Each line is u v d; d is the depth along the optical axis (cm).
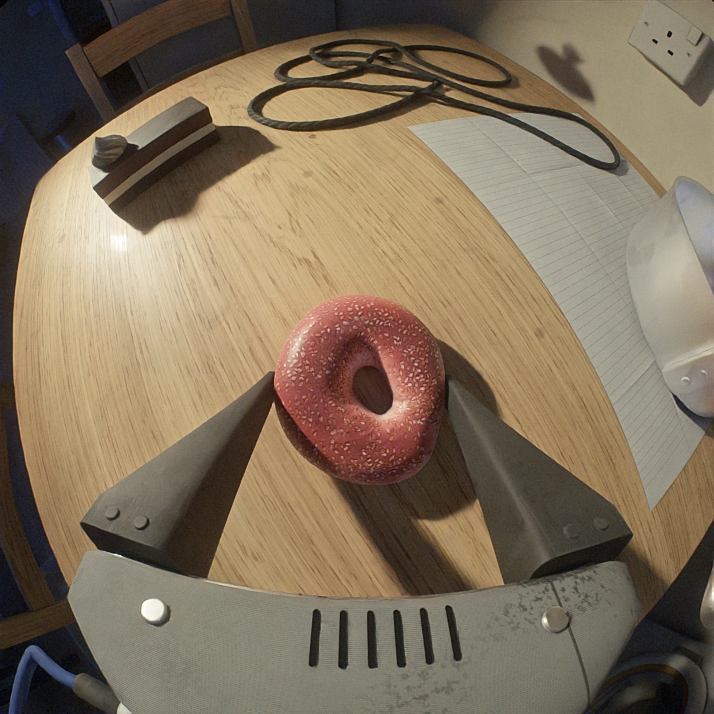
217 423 10.9
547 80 29.8
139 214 20.8
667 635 36.9
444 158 21.7
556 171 22.0
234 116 24.2
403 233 19.6
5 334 98.7
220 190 21.0
